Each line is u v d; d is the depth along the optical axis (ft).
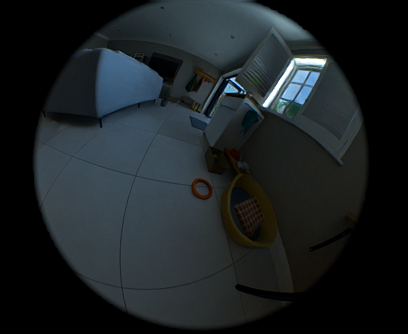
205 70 7.256
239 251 1.085
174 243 0.899
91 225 0.354
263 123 2.699
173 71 6.595
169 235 0.965
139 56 3.695
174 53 4.812
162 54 4.520
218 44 2.829
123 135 1.823
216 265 0.780
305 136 1.222
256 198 2.046
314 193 0.831
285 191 1.623
